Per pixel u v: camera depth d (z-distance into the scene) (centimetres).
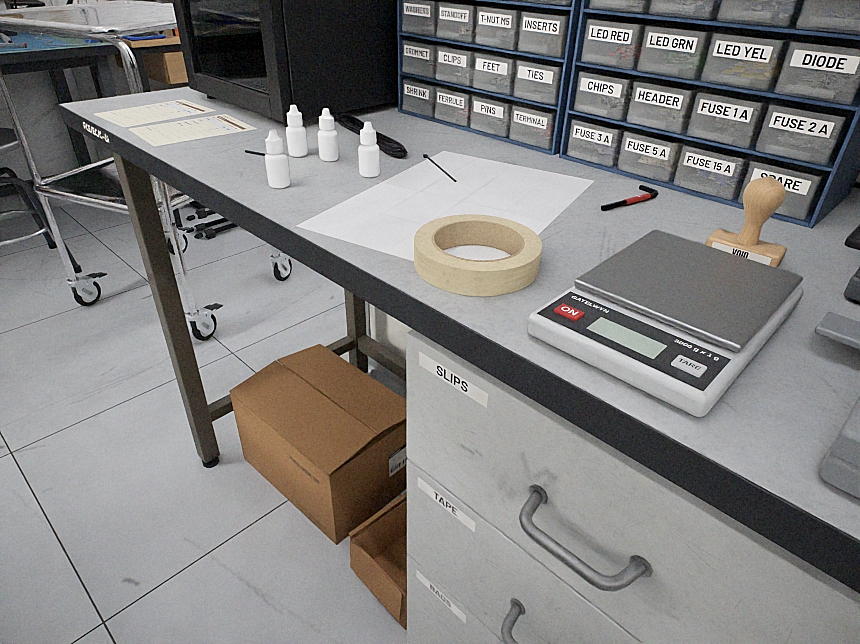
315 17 80.3
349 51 86.3
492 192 65.8
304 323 194.6
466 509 59.4
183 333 120.1
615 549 45.8
